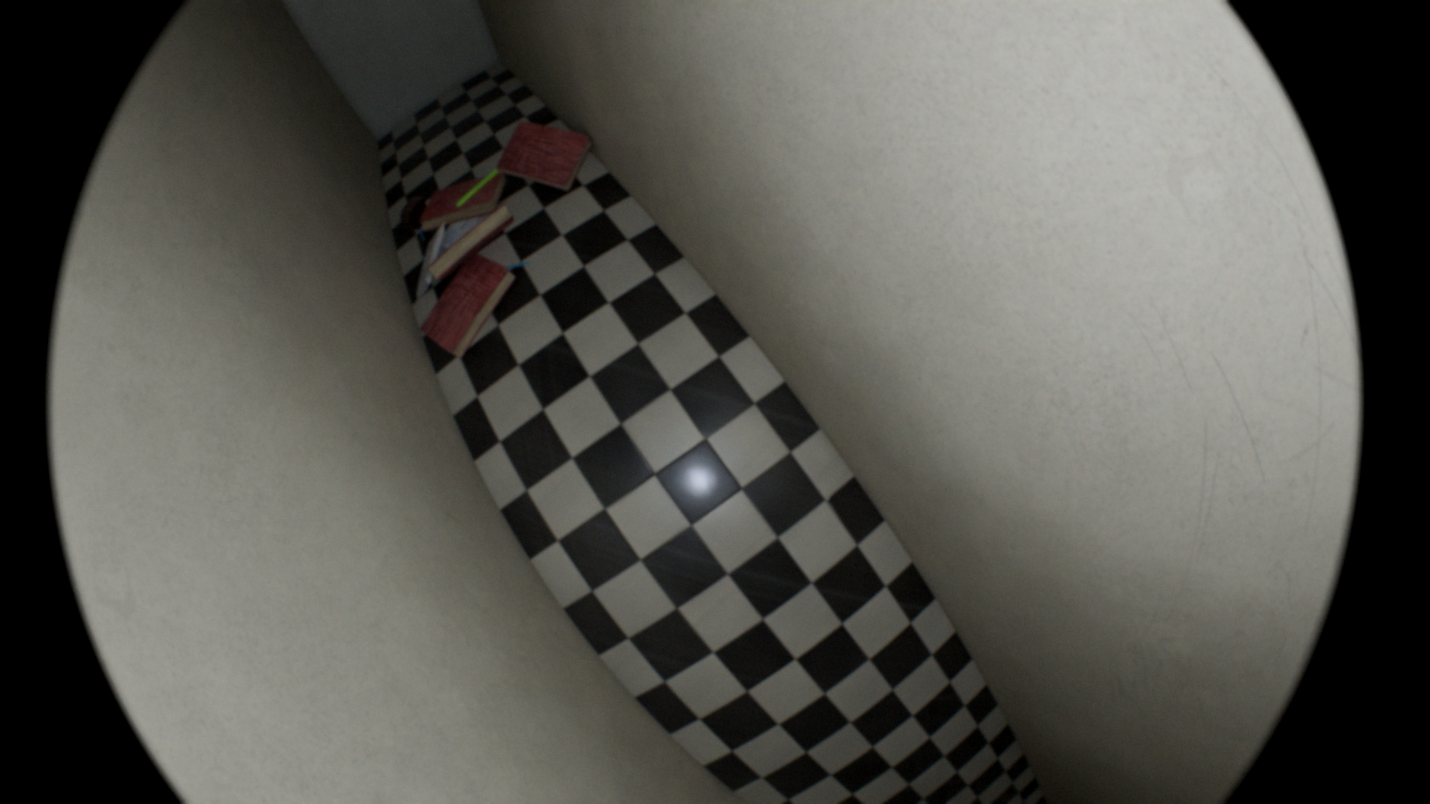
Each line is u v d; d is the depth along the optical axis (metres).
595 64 0.442
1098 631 0.200
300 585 0.158
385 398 0.432
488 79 0.874
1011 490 0.279
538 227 0.720
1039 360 0.193
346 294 0.422
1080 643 0.231
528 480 0.610
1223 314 0.053
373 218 0.626
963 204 0.183
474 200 0.675
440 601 0.317
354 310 0.433
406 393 0.499
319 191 0.395
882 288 0.306
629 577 0.581
